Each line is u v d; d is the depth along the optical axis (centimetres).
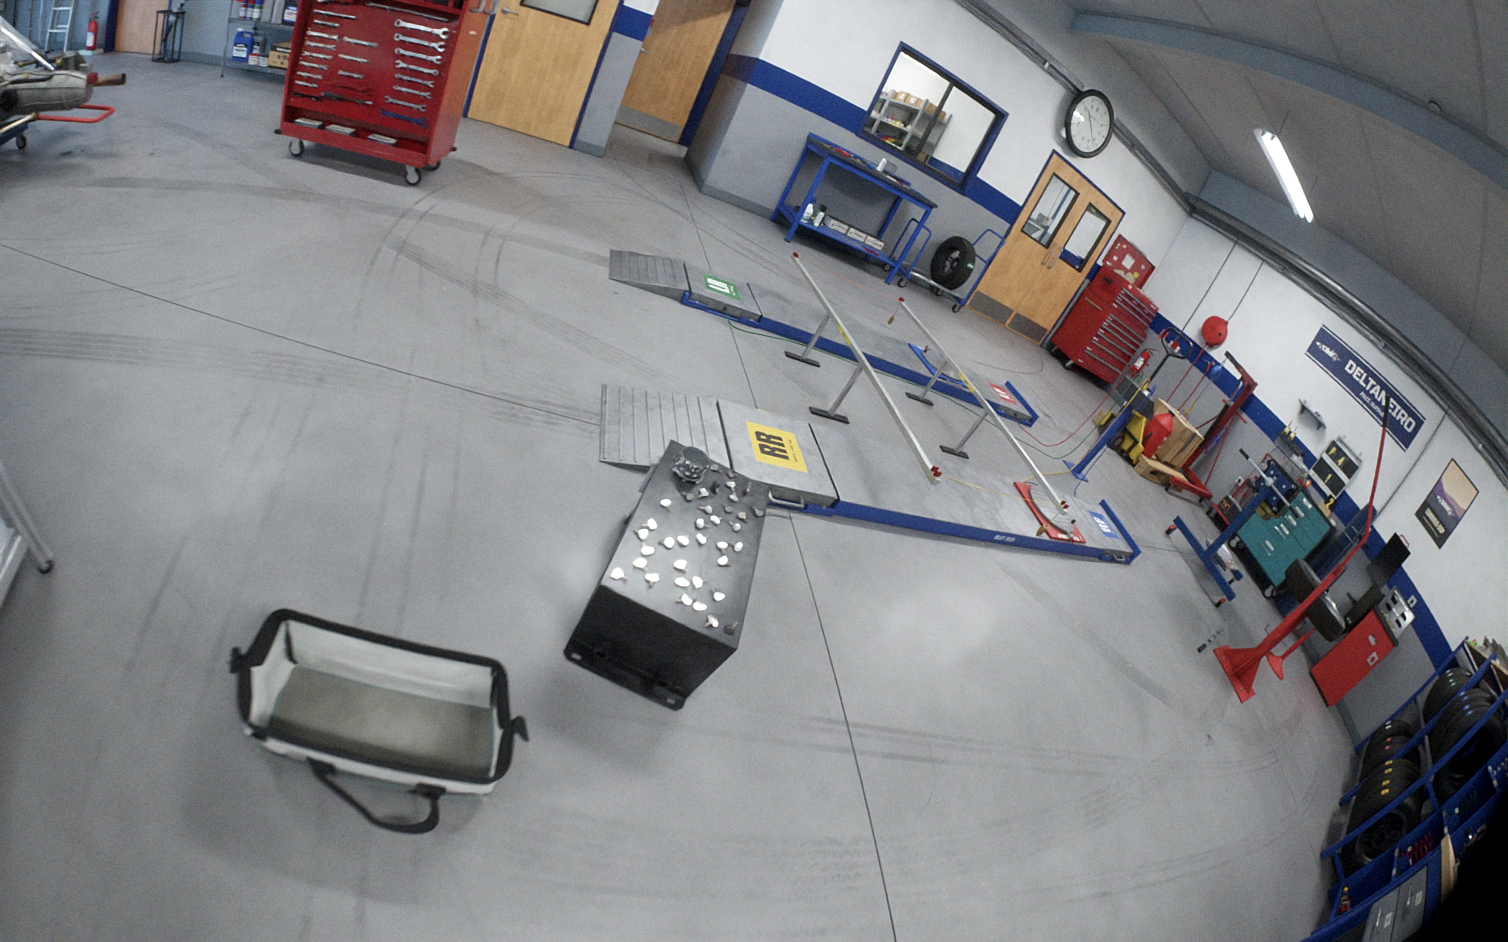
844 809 89.7
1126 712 132.0
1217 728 132.6
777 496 166.2
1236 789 102.4
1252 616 239.3
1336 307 274.4
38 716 41.7
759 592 134.6
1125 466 363.2
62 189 145.2
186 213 170.0
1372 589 167.2
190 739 57.3
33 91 123.8
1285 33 147.0
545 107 427.5
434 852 62.4
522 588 111.7
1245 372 352.0
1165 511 322.8
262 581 86.7
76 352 99.5
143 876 35.1
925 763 103.3
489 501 127.5
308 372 135.8
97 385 97.0
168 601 73.0
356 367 145.3
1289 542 269.8
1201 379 445.7
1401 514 167.2
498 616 104.0
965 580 167.0
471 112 424.4
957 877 78.0
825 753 100.6
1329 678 177.5
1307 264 297.4
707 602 97.4
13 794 28.6
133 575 72.2
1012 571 181.1
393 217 228.8
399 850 60.4
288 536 97.0
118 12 308.0
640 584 95.6
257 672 64.2
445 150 278.7
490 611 104.2
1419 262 144.2
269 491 102.8
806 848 80.8
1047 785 102.3
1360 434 233.2
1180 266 495.8
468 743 79.9
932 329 415.2
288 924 42.4
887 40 398.9
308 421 122.9
